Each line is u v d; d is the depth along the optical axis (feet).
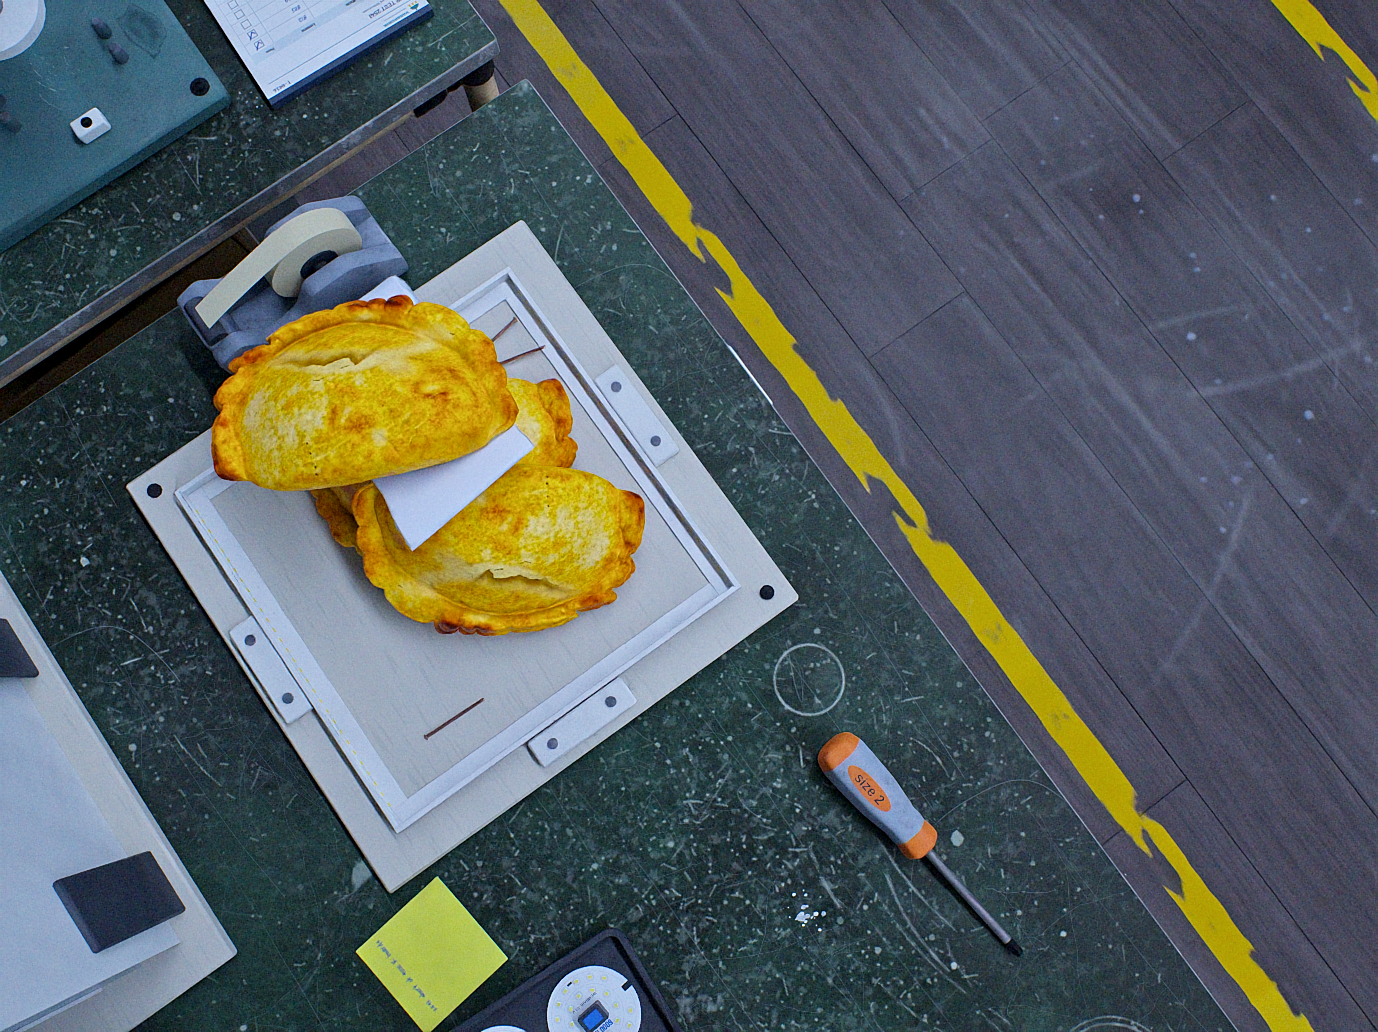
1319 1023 4.820
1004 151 5.435
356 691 2.562
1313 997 4.837
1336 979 4.848
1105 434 5.219
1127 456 5.203
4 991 1.789
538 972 2.507
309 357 2.309
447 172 2.797
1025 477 5.186
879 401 5.240
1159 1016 2.495
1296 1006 4.831
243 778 2.570
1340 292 5.329
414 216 2.779
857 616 2.631
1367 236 5.374
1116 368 5.267
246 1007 2.493
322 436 2.250
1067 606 5.095
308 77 2.807
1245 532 5.150
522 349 2.687
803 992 2.502
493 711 2.556
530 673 2.569
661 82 5.483
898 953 2.515
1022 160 5.426
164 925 2.453
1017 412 5.233
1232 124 5.459
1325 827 4.948
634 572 2.606
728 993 2.501
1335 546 5.141
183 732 2.585
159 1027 2.486
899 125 5.452
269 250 2.471
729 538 2.618
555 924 2.523
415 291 2.710
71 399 2.706
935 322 5.299
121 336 3.660
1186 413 5.235
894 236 5.364
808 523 2.664
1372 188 5.411
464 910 2.525
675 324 2.738
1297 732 5.011
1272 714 5.023
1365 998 4.836
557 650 2.578
